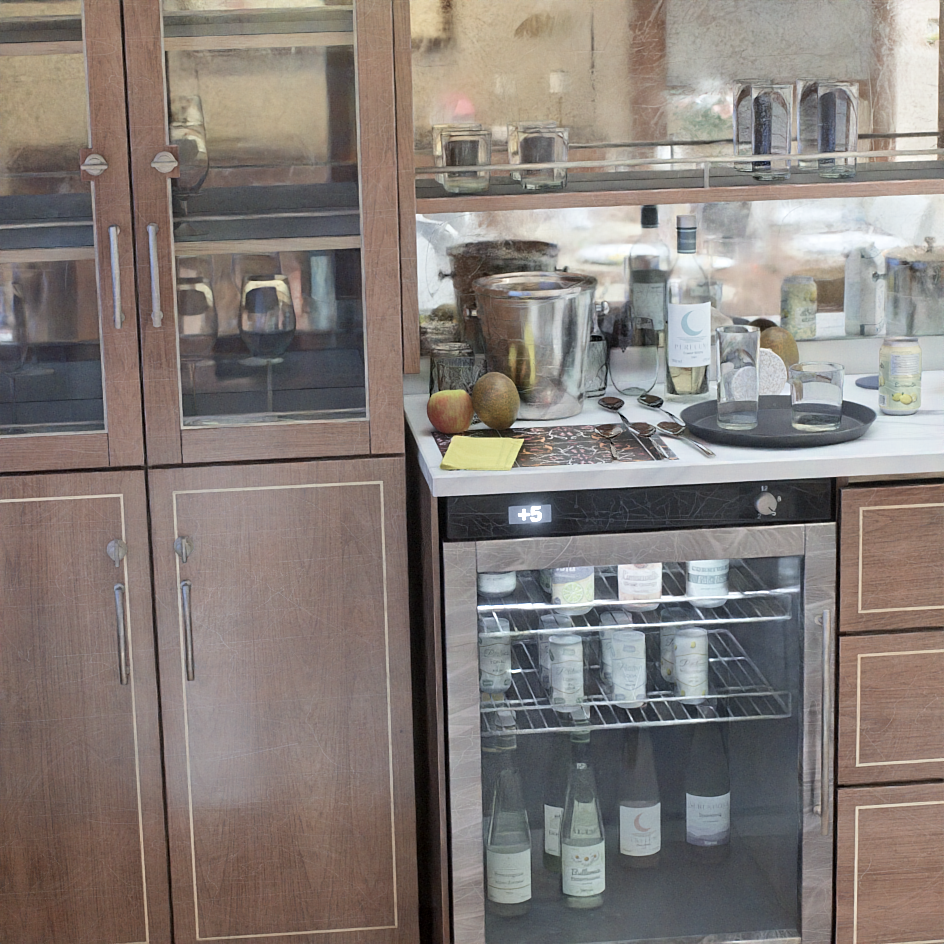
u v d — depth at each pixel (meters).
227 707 3.779
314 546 3.736
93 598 3.718
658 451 3.608
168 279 3.622
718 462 3.567
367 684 3.794
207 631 3.748
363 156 3.612
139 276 3.617
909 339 3.858
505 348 3.848
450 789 3.656
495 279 3.970
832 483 3.656
